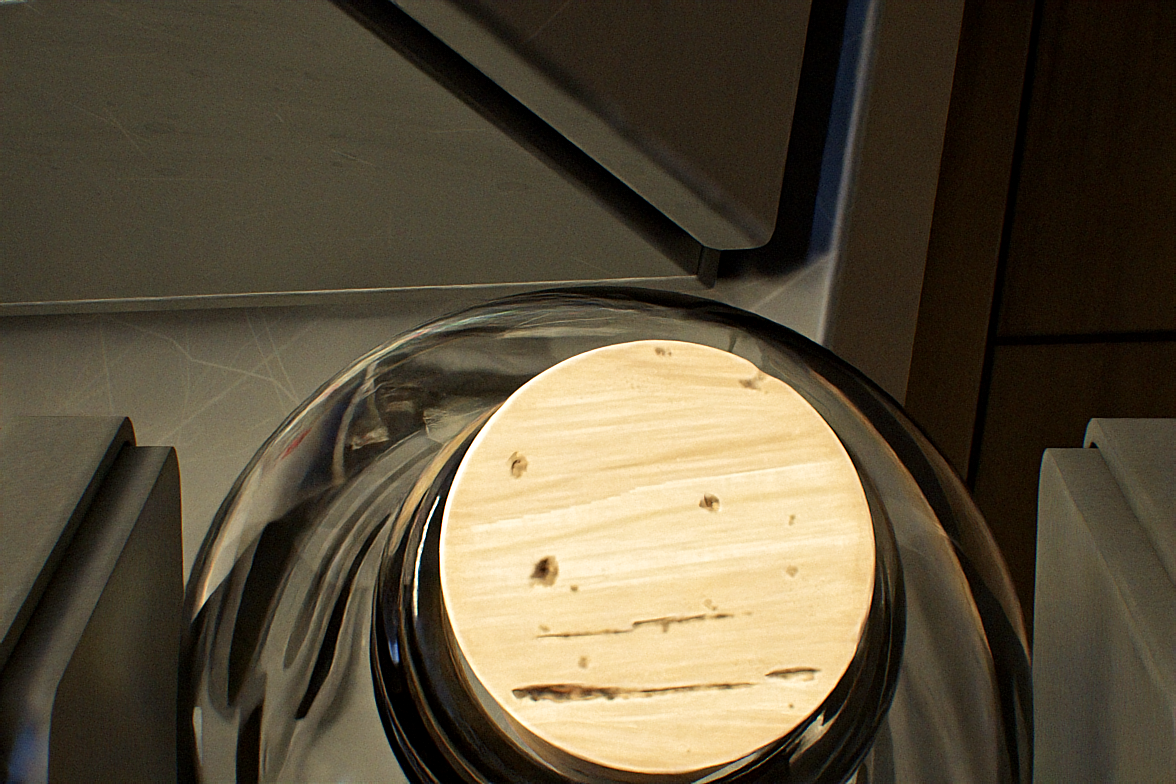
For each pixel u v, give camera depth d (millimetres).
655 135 414
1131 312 1303
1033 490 1299
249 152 430
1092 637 134
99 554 131
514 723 124
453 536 118
